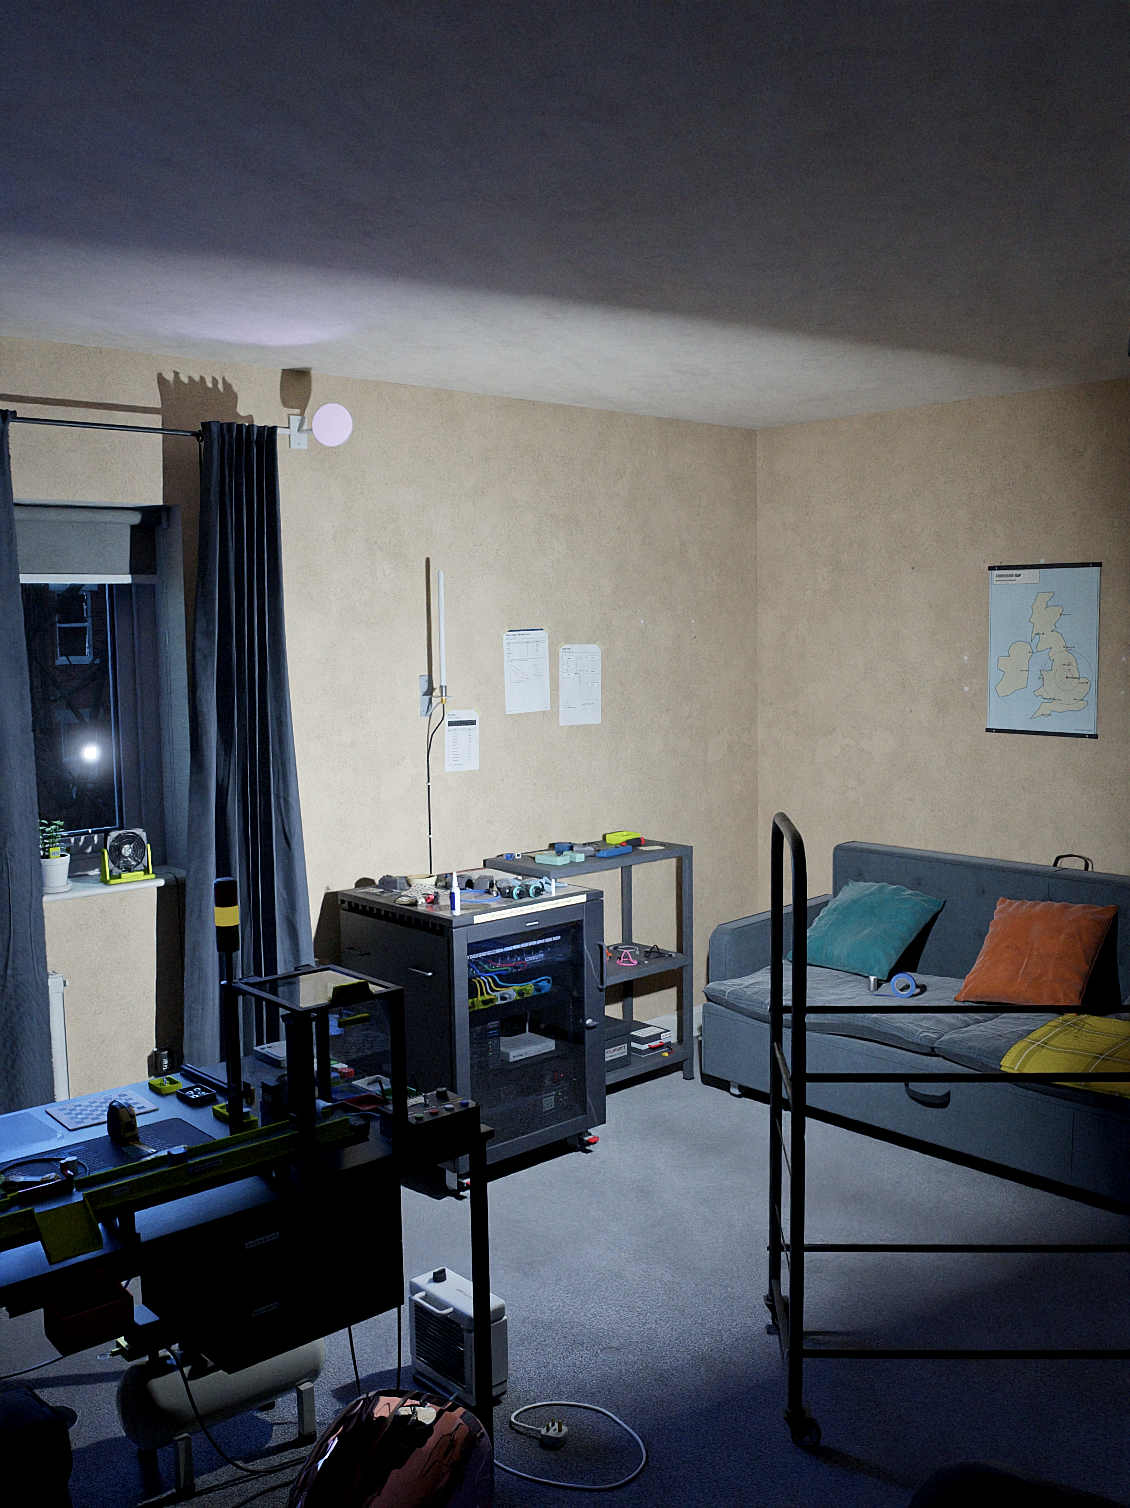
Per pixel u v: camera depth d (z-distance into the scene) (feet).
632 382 14.674
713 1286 11.277
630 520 16.936
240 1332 7.293
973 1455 8.833
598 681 16.728
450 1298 9.594
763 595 18.566
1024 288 10.609
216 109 6.693
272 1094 7.916
